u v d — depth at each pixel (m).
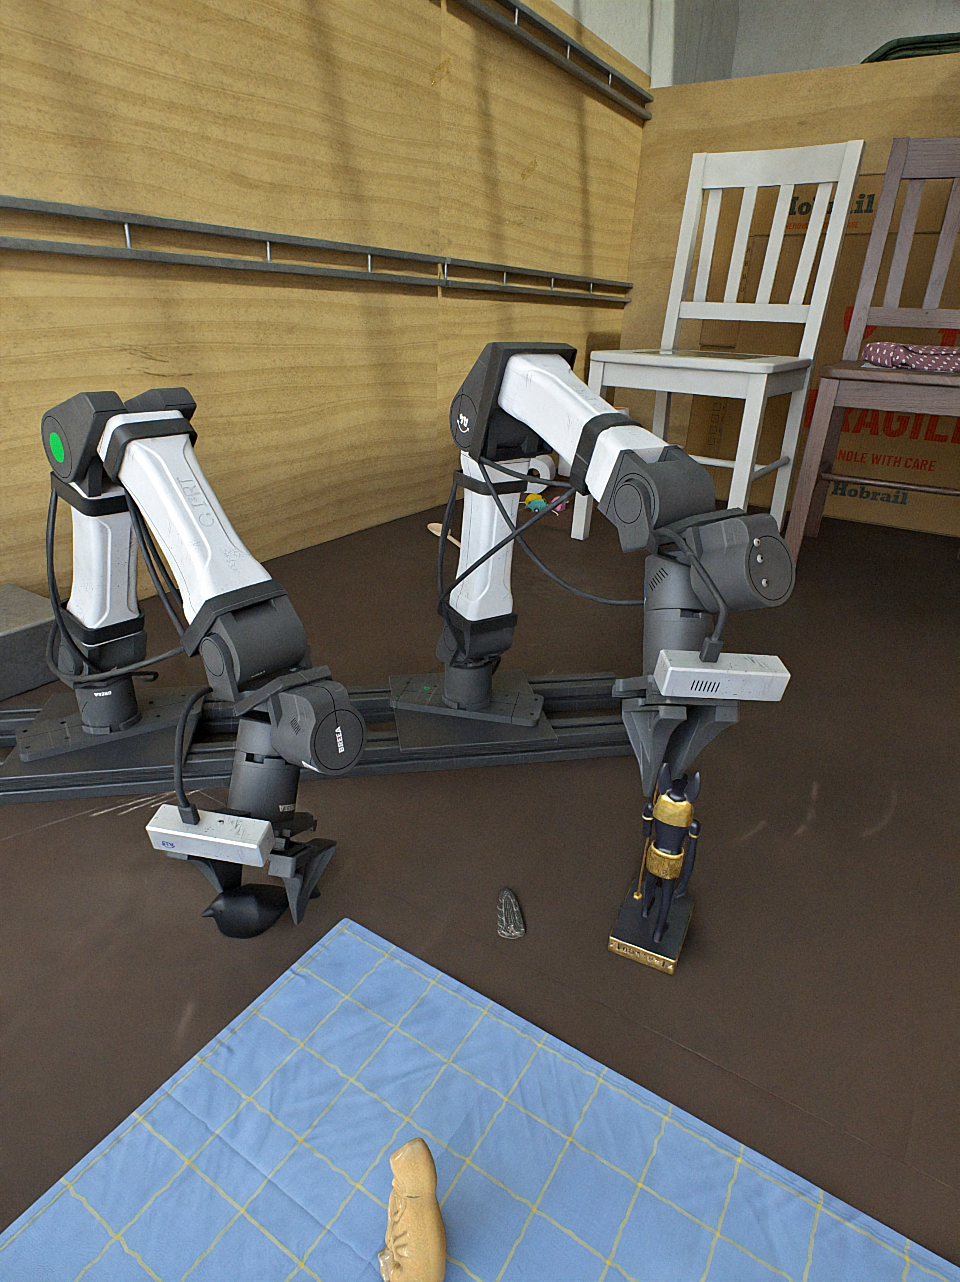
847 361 1.720
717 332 2.325
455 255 1.936
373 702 1.001
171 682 1.103
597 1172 0.493
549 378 0.681
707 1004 0.619
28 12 1.016
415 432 1.981
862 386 1.452
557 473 2.661
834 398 1.475
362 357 1.738
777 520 2.021
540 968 0.647
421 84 1.678
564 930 0.688
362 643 1.257
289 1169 0.487
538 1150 0.504
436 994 0.616
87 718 0.859
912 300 1.926
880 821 0.858
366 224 1.644
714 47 3.053
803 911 0.722
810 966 0.660
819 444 1.515
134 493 0.625
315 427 1.667
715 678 0.512
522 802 0.865
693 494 0.594
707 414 2.418
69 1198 0.467
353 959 0.646
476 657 0.906
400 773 0.910
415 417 1.965
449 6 1.691
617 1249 0.453
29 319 1.114
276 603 0.616
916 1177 0.499
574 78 2.202
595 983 0.634
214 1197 0.471
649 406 2.980
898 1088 0.557
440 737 0.903
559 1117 0.526
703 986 0.636
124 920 0.679
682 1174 0.494
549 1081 0.550
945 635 1.389
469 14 1.753
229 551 0.609
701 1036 0.591
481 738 0.904
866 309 1.738
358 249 1.602
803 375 1.816
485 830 0.816
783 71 3.179
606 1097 0.541
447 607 0.896
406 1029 0.585
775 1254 0.453
